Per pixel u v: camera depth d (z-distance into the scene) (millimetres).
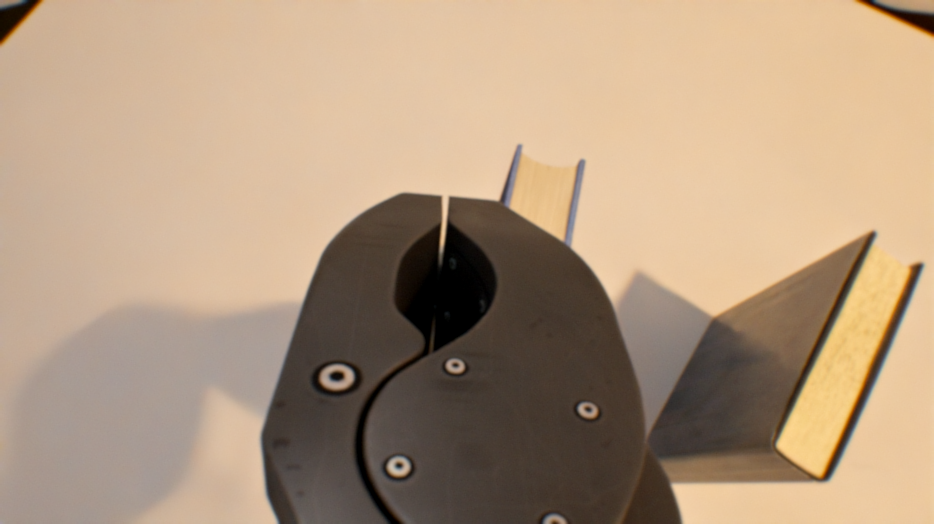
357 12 673
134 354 546
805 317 400
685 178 638
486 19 682
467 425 103
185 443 526
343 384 107
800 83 685
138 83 628
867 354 367
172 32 649
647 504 110
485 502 92
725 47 693
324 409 103
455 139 633
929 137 675
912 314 609
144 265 571
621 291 595
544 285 138
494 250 150
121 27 647
